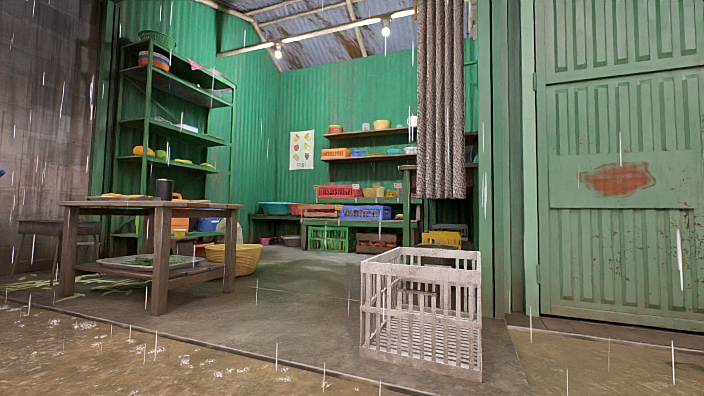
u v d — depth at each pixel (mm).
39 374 842
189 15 3340
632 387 829
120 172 2665
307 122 4649
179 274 1408
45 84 2229
